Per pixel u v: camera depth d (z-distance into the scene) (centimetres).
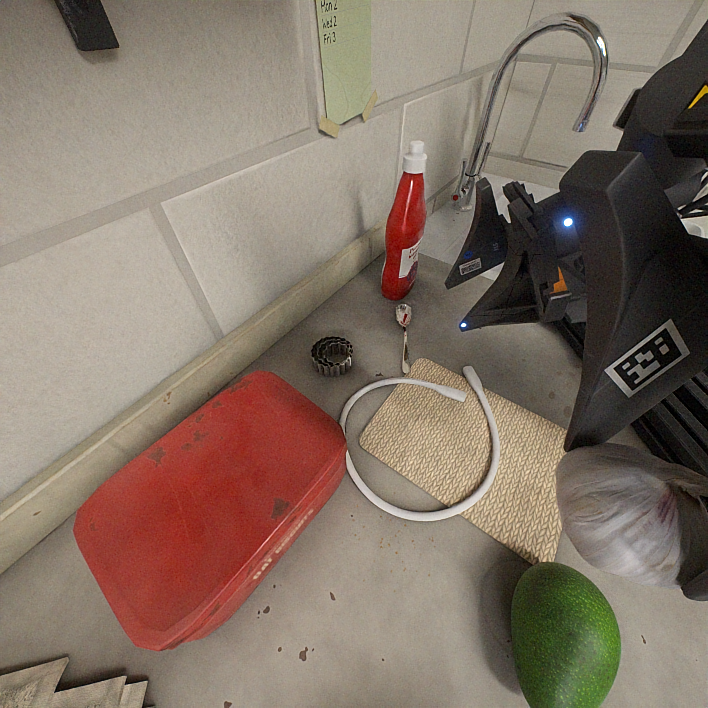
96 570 22.0
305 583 28.0
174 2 22.7
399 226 42.5
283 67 31.6
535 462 34.9
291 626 26.1
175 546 23.0
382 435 36.9
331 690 23.8
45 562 28.9
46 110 20.1
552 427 37.6
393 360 44.6
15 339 24.0
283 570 28.6
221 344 38.4
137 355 32.8
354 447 36.2
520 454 35.5
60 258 24.0
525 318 30.9
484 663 24.8
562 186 9.1
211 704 23.3
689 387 37.0
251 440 28.3
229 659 24.8
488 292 29.5
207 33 25.2
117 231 26.3
